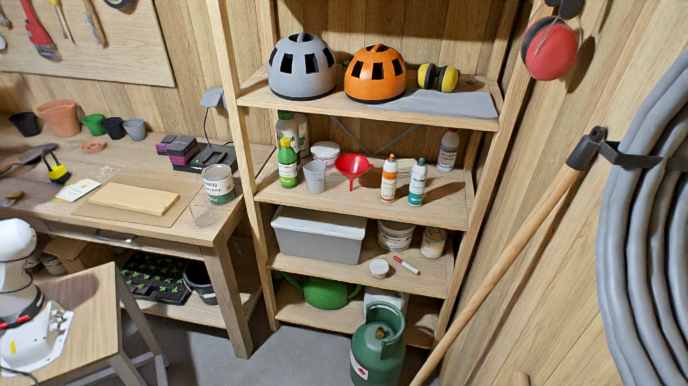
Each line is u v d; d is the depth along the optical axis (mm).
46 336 1036
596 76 623
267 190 1386
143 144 1676
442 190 1400
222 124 1671
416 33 1274
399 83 1090
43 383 1005
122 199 1331
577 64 703
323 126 1572
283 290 1960
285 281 2007
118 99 1703
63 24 1492
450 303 1491
